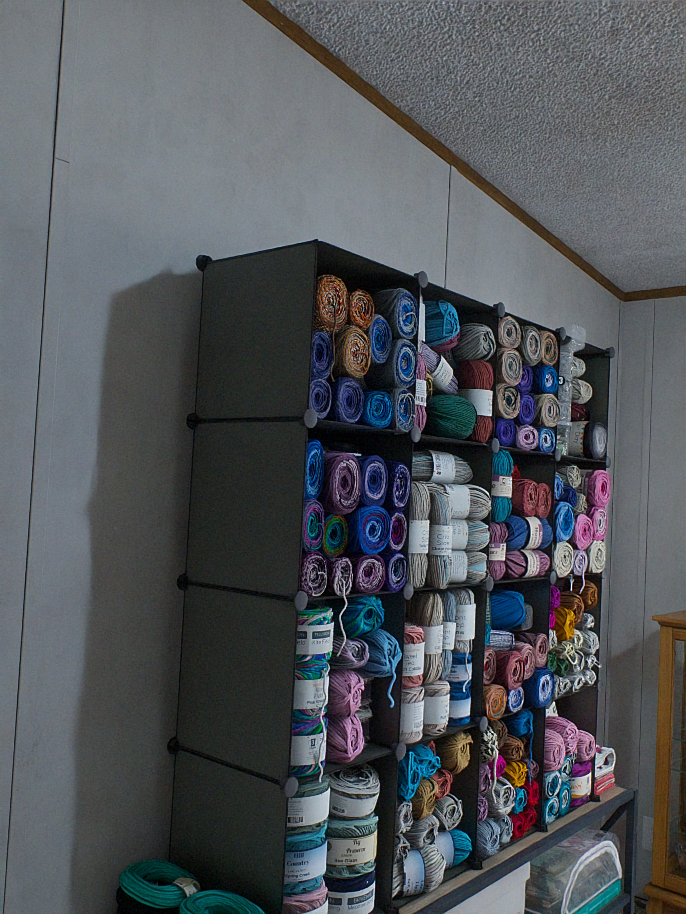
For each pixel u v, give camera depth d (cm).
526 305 279.3
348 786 158.6
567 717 240.3
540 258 286.3
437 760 176.3
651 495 326.6
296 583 144.3
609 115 215.7
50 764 150.5
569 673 225.9
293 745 145.7
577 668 225.0
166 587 169.4
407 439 168.1
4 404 143.4
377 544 159.5
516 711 200.8
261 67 187.7
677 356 323.7
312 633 147.0
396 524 166.0
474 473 194.2
